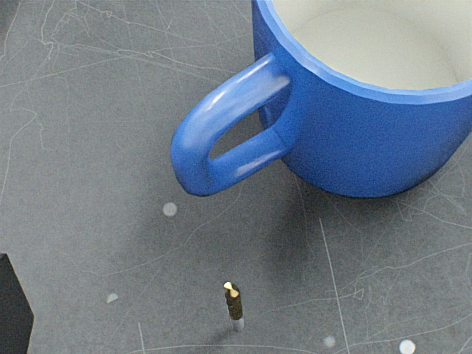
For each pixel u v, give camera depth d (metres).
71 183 0.290
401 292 0.274
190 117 0.210
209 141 0.210
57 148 0.294
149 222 0.284
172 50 0.303
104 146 0.293
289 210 0.284
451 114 0.203
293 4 0.276
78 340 0.274
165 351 0.271
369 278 0.276
